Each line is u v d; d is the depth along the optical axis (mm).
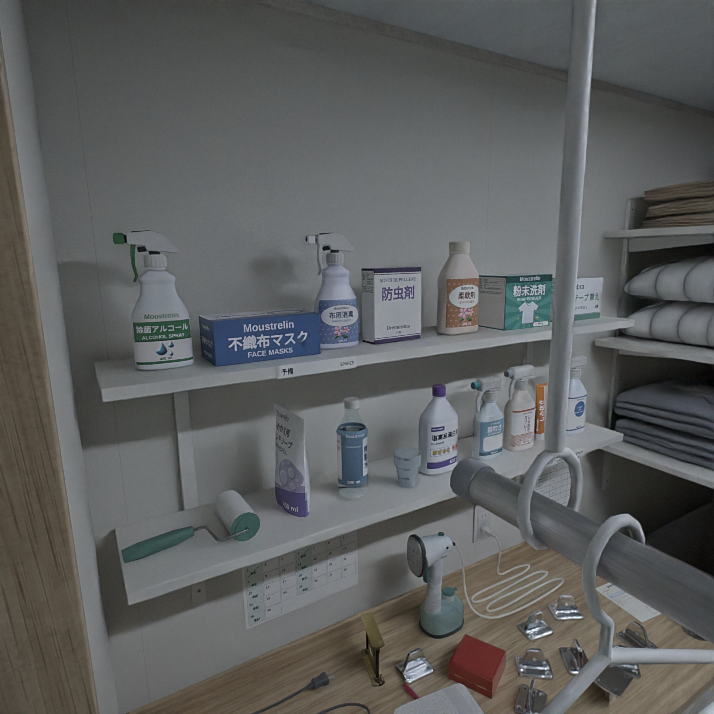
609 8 983
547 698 1053
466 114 1186
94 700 223
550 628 1247
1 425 187
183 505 978
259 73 926
